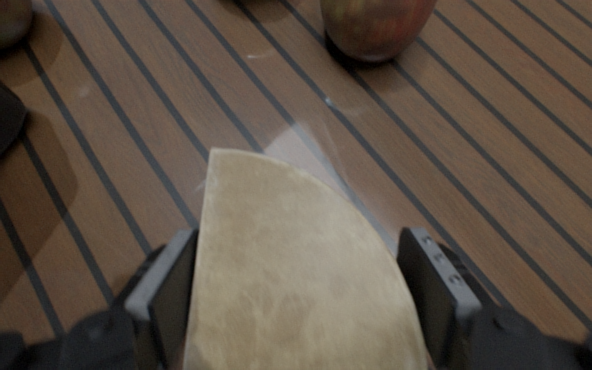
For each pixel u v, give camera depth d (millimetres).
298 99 212
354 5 173
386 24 174
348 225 94
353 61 222
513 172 197
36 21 230
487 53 226
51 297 171
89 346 58
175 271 82
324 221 95
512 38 231
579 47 229
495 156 201
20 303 169
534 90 217
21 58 219
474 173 197
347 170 196
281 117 207
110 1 237
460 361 68
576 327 169
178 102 210
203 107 209
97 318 63
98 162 196
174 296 81
